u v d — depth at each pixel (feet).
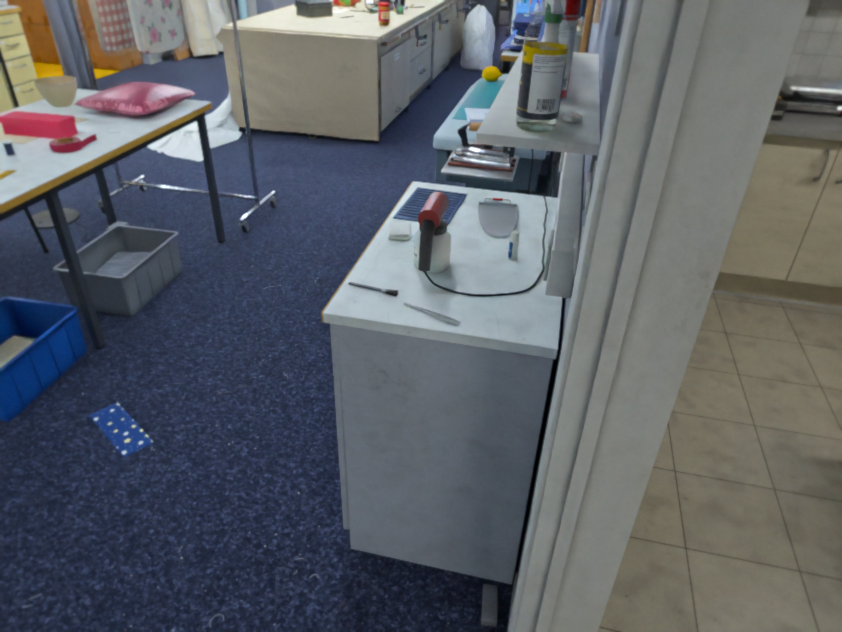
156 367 8.515
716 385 8.547
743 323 9.888
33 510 6.469
